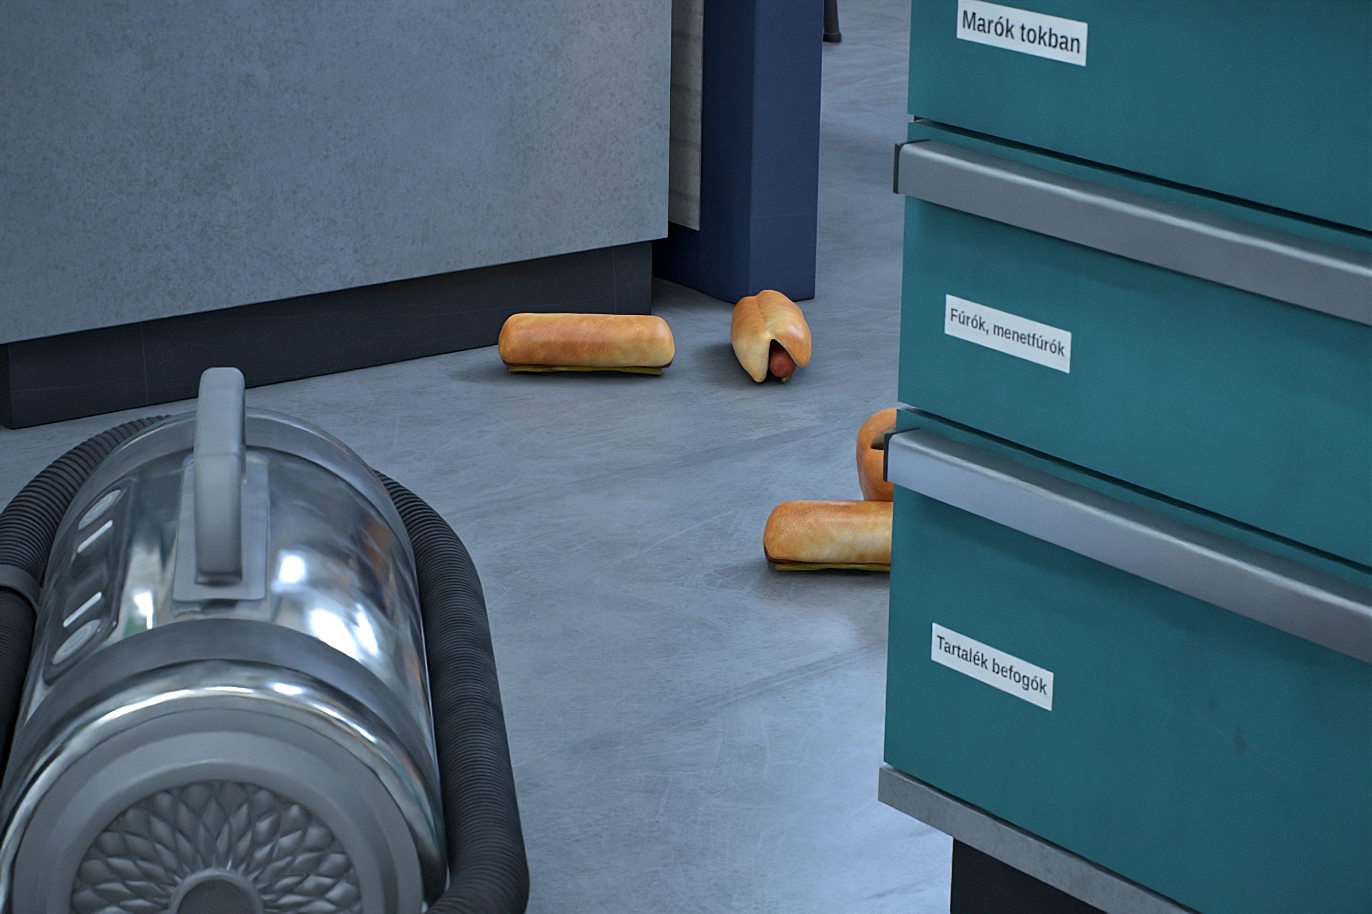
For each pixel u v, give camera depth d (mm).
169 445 1777
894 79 4213
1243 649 1571
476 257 2922
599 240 3000
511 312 2972
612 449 2676
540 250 2963
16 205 2638
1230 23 1511
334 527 1691
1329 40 1467
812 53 3072
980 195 1630
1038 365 1650
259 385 2830
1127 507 1608
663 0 2978
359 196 2832
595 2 2933
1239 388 1545
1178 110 1546
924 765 1772
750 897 1868
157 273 2731
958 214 1679
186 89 2706
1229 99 1520
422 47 2835
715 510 2531
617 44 2959
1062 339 1633
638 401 2809
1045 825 1703
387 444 2678
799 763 2056
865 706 2149
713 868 1904
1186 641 1600
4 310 2654
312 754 1451
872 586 2372
